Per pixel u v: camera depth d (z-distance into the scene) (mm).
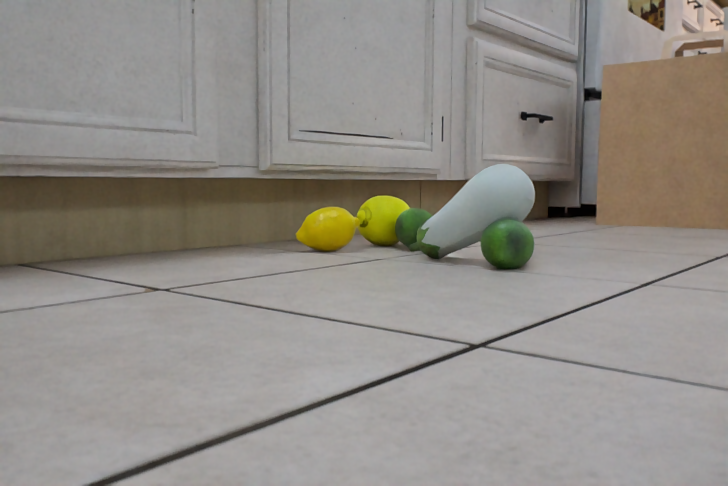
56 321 464
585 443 251
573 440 254
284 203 1095
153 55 802
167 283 640
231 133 914
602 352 386
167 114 821
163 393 308
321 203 1163
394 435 258
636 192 1517
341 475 223
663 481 219
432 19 1236
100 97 753
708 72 1442
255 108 944
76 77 731
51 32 707
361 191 1244
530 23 1537
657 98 1495
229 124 911
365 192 1253
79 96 735
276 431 262
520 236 732
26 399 299
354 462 233
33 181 783
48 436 256
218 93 894
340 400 299
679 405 294
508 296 574
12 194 766
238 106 921
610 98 1546
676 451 244
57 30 712
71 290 596
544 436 258
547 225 1529
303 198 1128
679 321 474
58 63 715
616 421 274
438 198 1445
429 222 832
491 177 775
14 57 680
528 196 773
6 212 762
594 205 2571
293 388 316
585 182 1813
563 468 229
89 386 318
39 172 718
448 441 252
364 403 295
